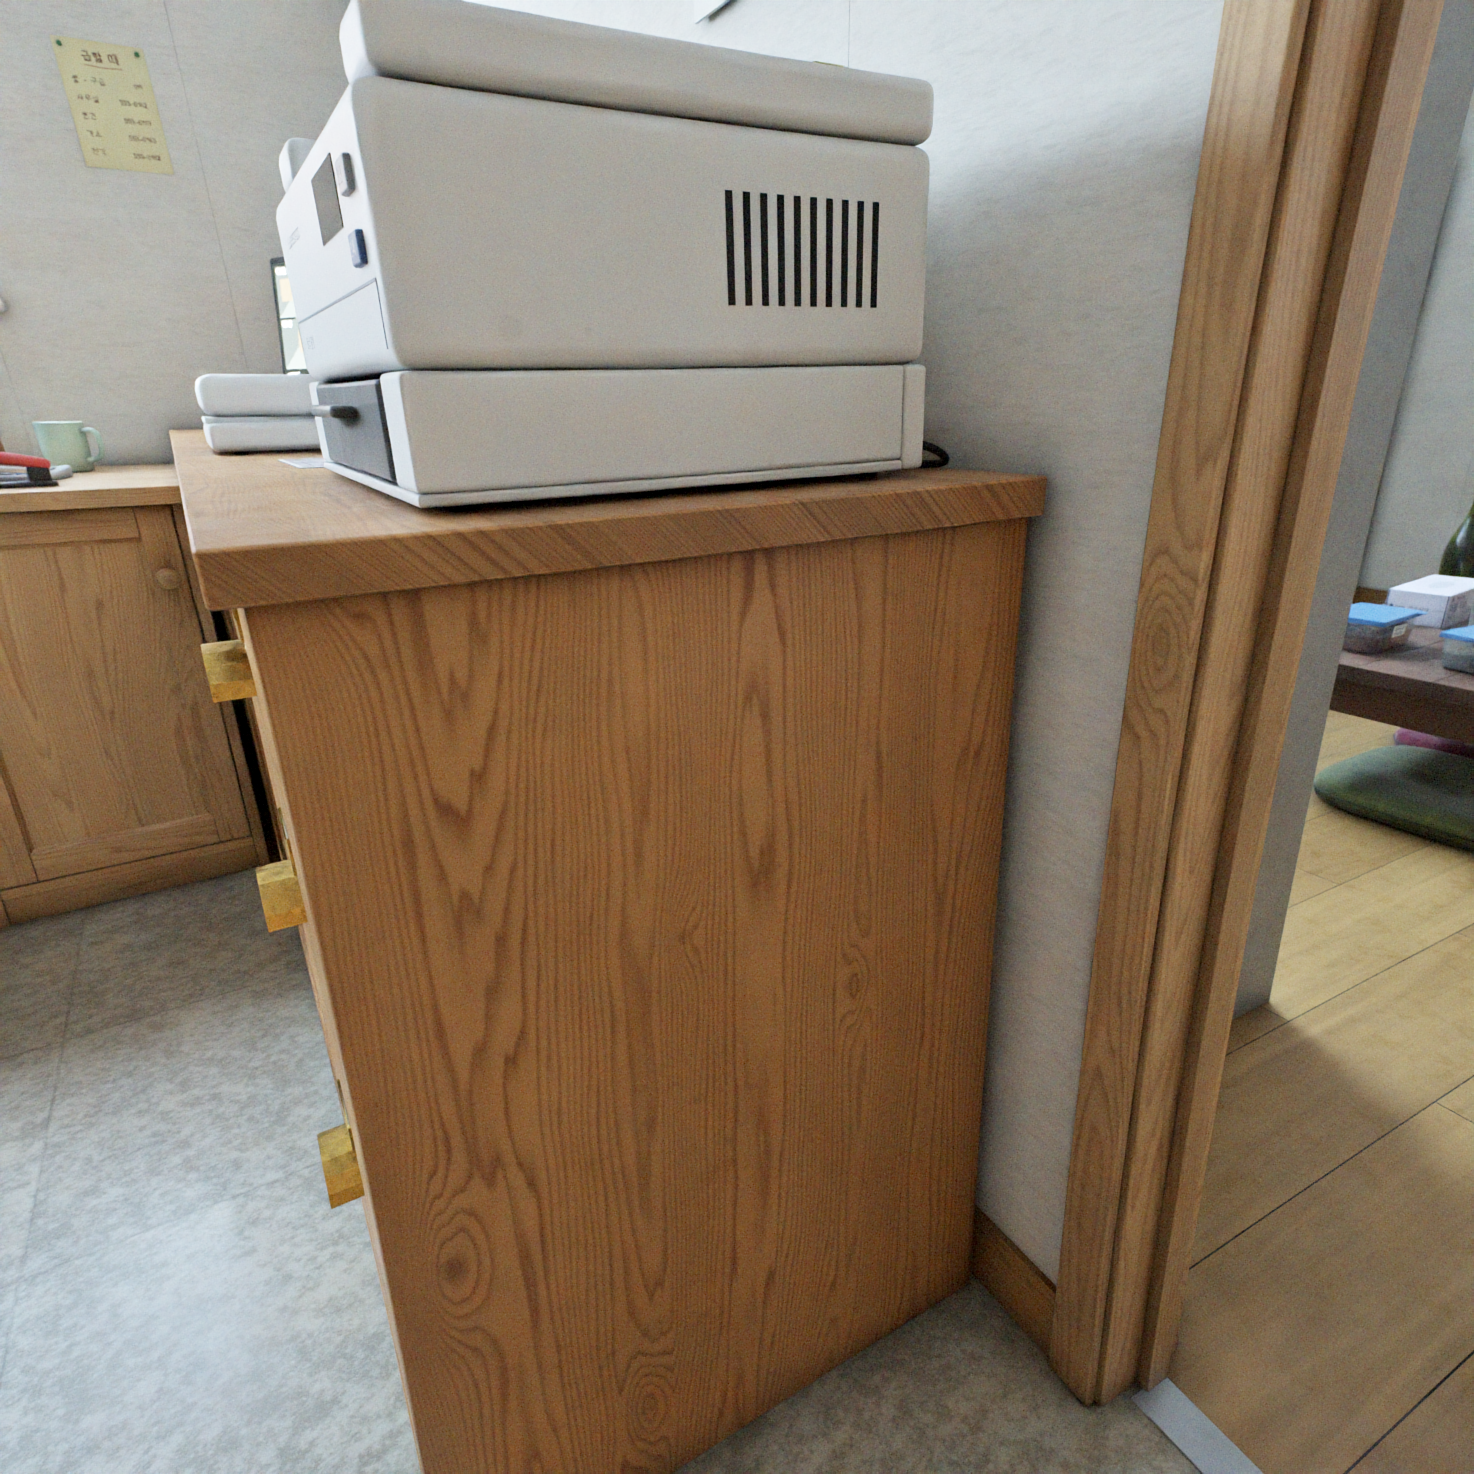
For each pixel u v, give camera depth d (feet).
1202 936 2.302
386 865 1.703
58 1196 3.626
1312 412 1.852
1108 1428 2.730
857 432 2.114
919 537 2.106
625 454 1.854
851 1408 2.786
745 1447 2.695
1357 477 3.587
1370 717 6.060
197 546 1.403
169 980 4.919
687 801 1.997
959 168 2.313
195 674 5.564
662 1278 2.391
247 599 1.422
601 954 2.002
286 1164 3.719
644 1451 2.548
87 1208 3.566
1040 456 2.262
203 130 6.579
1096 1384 2.772
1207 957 2.308
